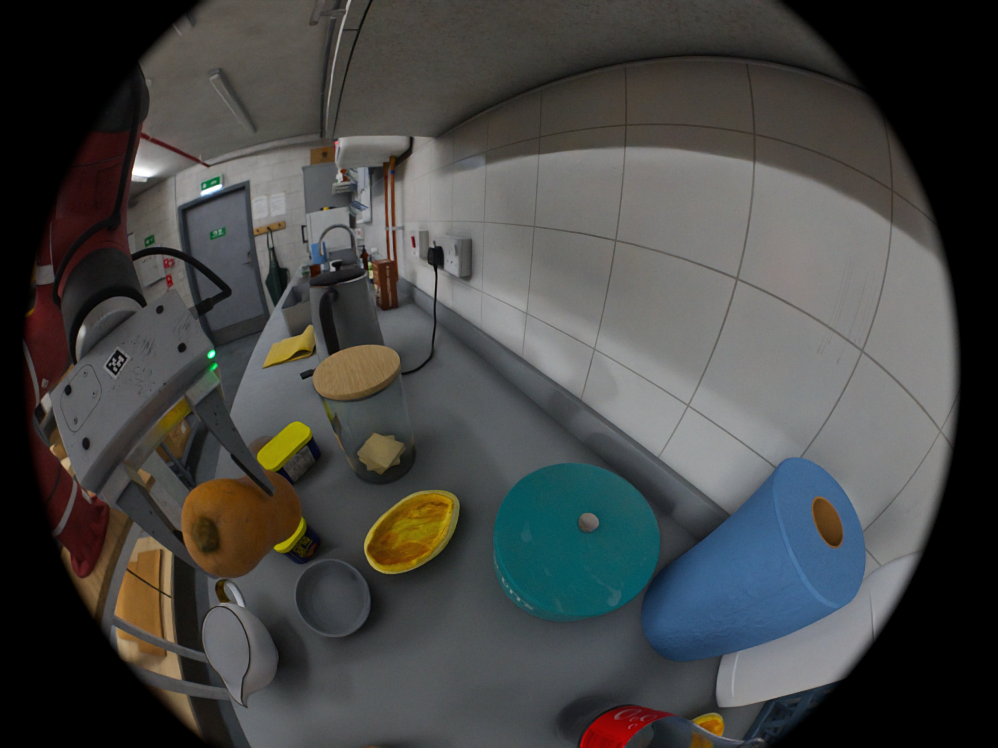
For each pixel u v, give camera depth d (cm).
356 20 7.4
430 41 13.8
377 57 15.1
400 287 108.6
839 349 8.9
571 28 10.5
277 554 20.2
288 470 28.5
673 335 24.9
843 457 8.3
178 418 8.5
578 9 7.3
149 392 5.7
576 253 33.1
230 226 197.4
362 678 11.2
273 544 9.5
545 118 27.4
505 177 39.1
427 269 79.9
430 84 24.8
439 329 75.0
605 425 35.4
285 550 17.9
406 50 14.9
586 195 28.3
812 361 11.7
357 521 27.0
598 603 14.9
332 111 27.2
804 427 12.8
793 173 7.8
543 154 30.8
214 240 190.0
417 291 89.6
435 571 23.1
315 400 45.7
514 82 24.7
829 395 10.2
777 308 14.1
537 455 38.2
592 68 17.6
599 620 17.8
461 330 67.1
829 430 10.1
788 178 8.5
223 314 240.1
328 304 36.1
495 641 16.7
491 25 11.4
